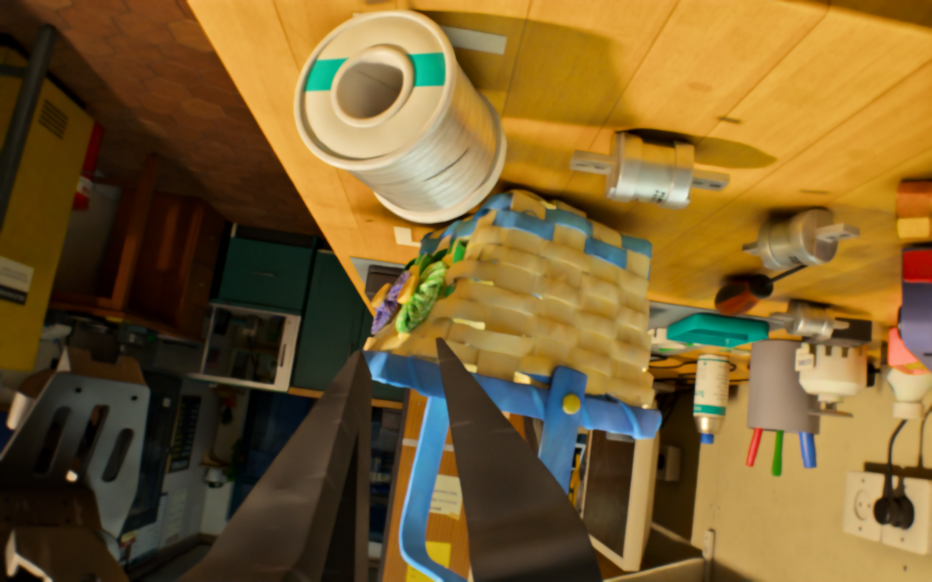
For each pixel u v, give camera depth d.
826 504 1.008
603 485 1.609
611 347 0.373
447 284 0.368
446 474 2.600
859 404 0.968
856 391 0.670
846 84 0.229
